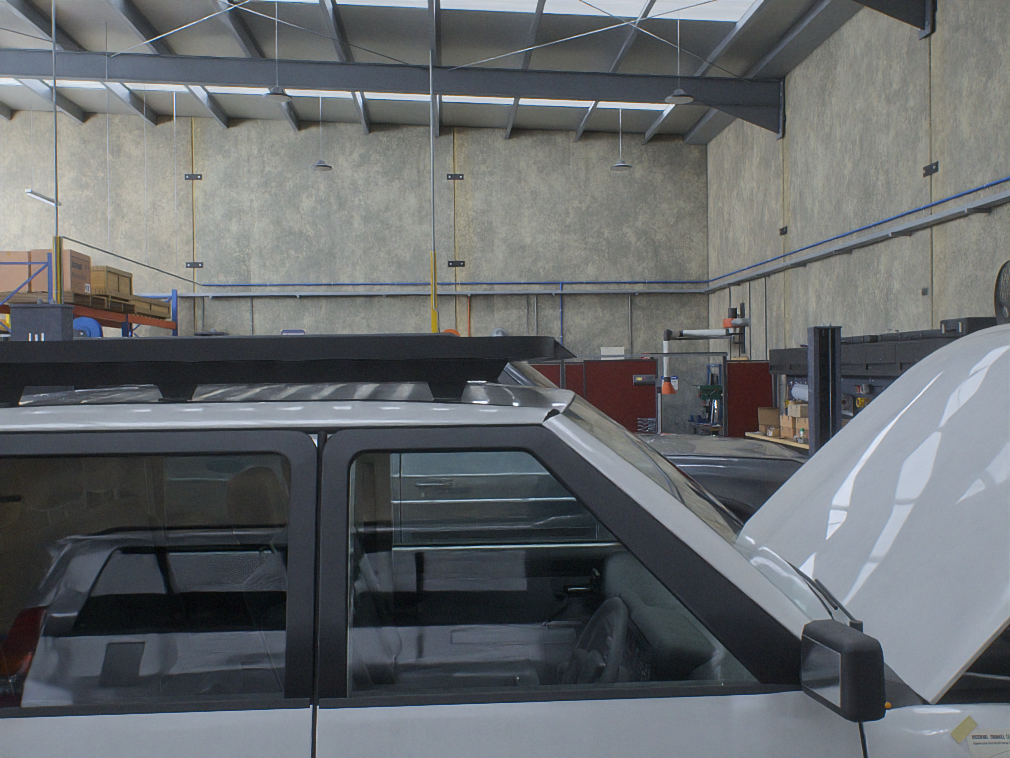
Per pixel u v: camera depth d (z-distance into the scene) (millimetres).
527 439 2113
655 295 18084
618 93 13922
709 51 13448
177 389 2190
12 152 17411
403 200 17812
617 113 16747
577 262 17999
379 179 17785
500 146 17910
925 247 9908
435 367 2223
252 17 12546
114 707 1931
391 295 17806
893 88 10573
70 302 12628
